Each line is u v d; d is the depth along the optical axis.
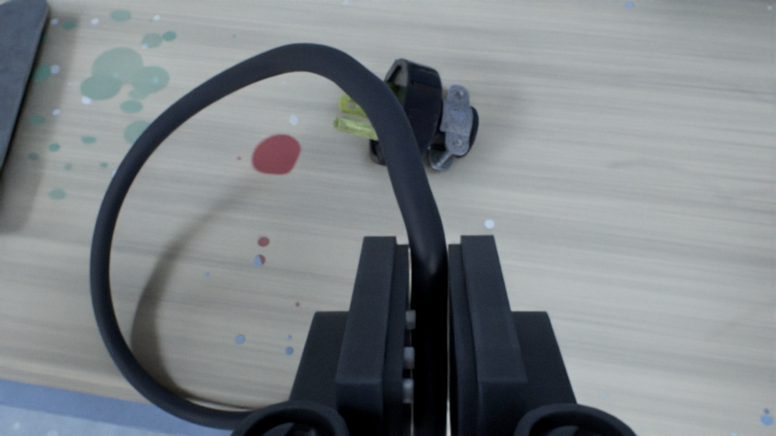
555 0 0.260
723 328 0.205
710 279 0.211
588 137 0.235
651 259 0.215
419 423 0.108
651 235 0.219
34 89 0.260
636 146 0.232
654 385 0.200
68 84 0.260
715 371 0.200
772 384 0.197
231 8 0.270
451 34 0.257
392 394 0.073
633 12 0.255
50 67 0.264
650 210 0.222
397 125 0.106
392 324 0.083
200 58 0.261
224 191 0.236
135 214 0.235
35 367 0.216
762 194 0.222
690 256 0.215
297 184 0.235
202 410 0.202
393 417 0.074
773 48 0.244
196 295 0.221
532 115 0.240
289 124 0.246
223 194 0.236
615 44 0.250
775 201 0.220
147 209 0.235
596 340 0.206
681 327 0.206
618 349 0.205
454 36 0.257
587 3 0.258
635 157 0.230
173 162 0.243
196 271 0.225
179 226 0.232
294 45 0.137
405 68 0.211
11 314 0.223
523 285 0.215
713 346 0.203
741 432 0.193
